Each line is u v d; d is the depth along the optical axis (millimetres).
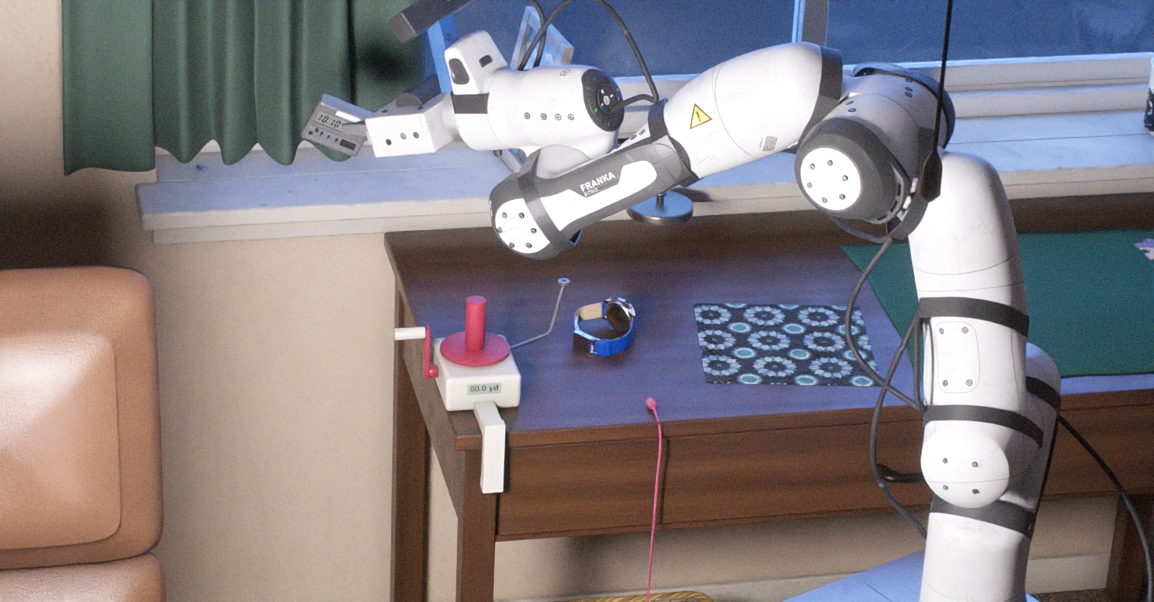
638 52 3201
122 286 2903
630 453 3538
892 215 3023
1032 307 3823
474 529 3546
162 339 3968
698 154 3133
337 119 3425
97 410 2886
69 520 2910
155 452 2965
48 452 2879
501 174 3927
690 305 3790
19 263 3875
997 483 3044
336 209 3823
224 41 3685
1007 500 3178
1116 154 4071
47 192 3837
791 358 3671
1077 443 3667
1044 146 4085
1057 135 4121
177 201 3810
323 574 4188
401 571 4141
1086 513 4418
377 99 3822
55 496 2894
